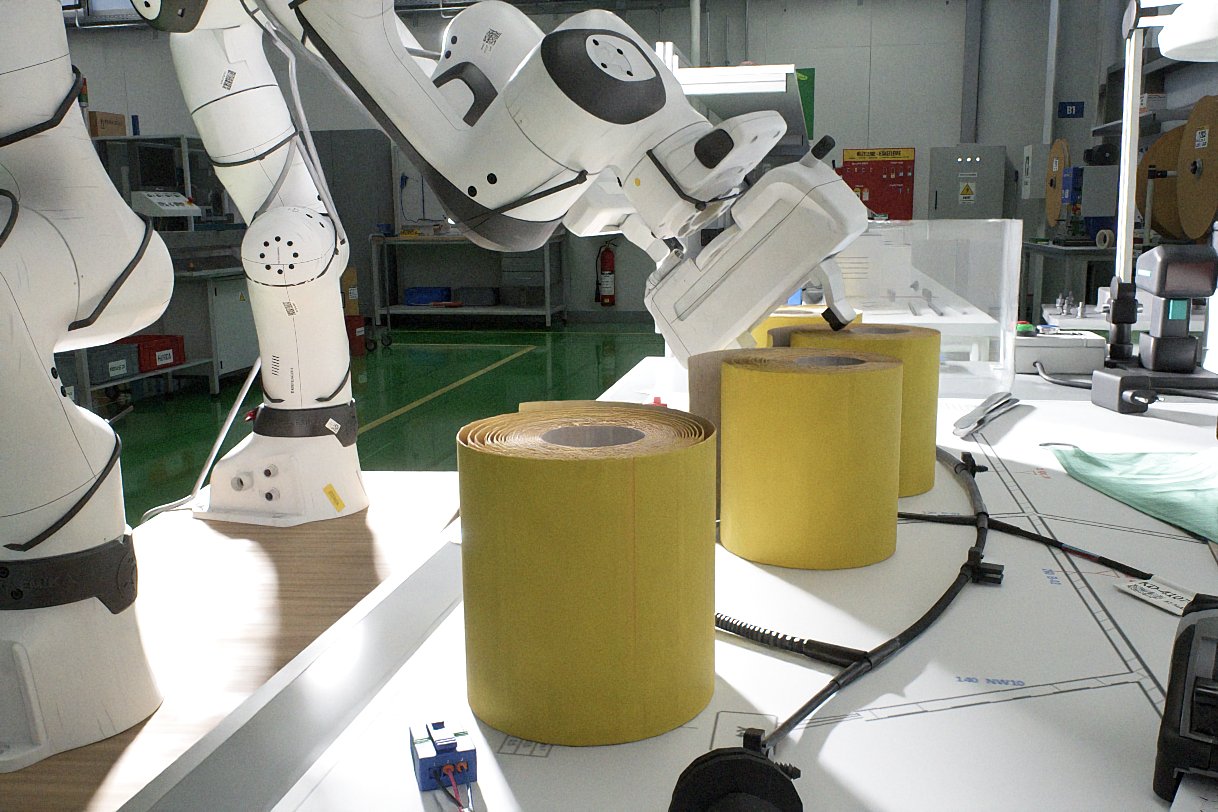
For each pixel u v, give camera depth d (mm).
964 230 9906
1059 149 7323
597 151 772
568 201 813
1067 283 6505
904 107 10013
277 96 1301
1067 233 7028
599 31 772
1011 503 752
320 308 1300
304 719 446
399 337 9870
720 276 841
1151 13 1299
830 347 760
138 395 6858
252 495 1359
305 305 1283
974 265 10145
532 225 815
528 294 11037
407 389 6955
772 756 371
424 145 809
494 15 1034
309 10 772
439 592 593
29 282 720
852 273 3169
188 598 1079
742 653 504
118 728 798
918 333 777
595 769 401
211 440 5457
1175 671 380
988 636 521
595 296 10803
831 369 610
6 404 726
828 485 609
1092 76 8842
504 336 9841
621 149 814
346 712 452
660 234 853
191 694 862
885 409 614
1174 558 631
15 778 737
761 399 614
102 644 794
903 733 426
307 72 11067
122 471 4817
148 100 11462
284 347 1316
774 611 556
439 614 560
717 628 535
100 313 773
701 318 862
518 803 379
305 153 1305
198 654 941
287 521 1321
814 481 609
